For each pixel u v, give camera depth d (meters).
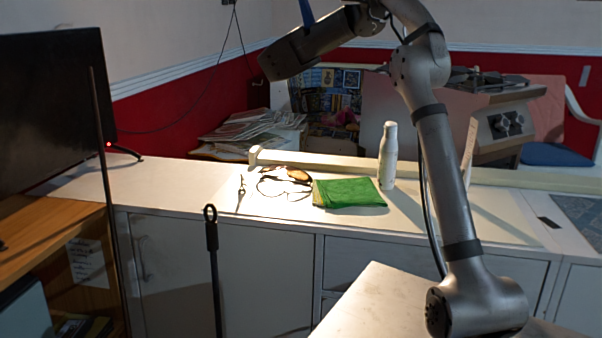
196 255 0.976
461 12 2.903
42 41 0.927
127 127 1.466
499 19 2.874
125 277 1.046
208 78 2.116
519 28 2.870
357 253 0.888
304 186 1.061
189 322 1.061
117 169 1.156
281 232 0.906
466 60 3.011
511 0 2.818
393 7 0.658
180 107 1.845
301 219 0.900
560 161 2.295
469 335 0.508
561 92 2.600
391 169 1.017
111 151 1.389
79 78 1.050
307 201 0.982
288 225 0.894
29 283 0.781
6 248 0.781
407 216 0.921
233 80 2.477
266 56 0.877
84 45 1.058
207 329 1.058
